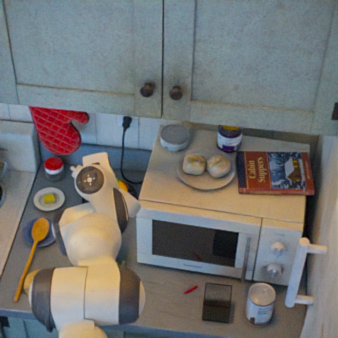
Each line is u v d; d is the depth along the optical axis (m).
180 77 1.875
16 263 2.305
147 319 2.173
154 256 2.260
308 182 2.153
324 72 1.805
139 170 2.575
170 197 2.137
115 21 1.791
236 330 2.151
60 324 1.421
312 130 1.941
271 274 2.181
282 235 2.084
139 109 1.969
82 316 1.417
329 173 2.035
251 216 2.099
